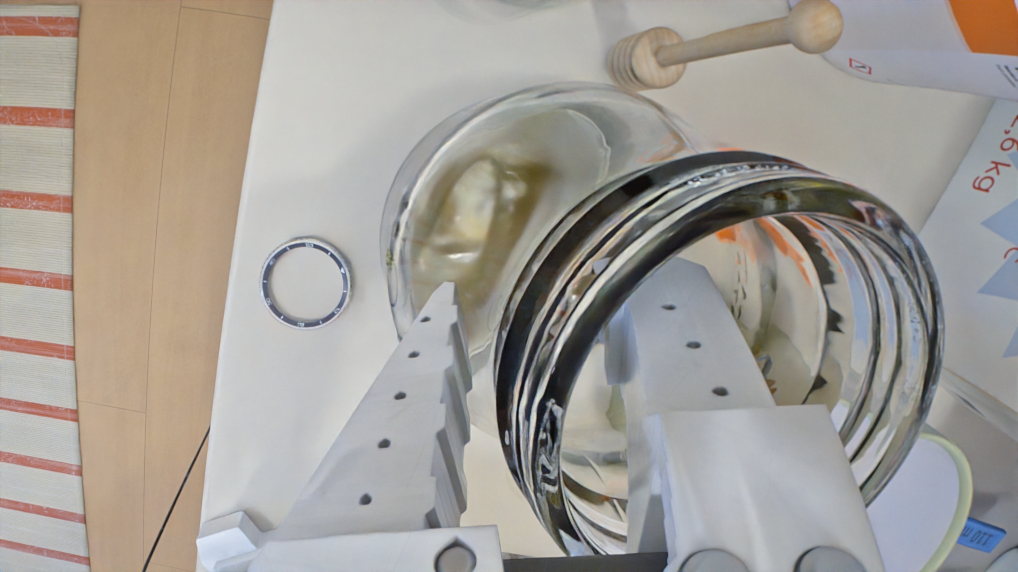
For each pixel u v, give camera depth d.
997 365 0.128
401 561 0.056
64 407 1.217
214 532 0.295
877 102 0.132
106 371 1.156
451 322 0.085
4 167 0.859
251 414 0.263
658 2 0.131
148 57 0.739
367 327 0.230
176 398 1.193
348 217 0.199
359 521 0.069
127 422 1.242
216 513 0.306
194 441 1.266
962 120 0.124
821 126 0.145
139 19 0.696
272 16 0.152
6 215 0.922
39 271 1.001
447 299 0.089
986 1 0.056
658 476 0.052
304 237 0.204
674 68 0.130
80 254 0.982
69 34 0.705
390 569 0.056
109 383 1.176
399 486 0.069
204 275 1.005
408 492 0.068
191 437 1.259
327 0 0.146
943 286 0.150
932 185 0.145
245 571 0.302
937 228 0.150
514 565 0.055
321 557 0.060
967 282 0.139
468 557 0.054
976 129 0.124
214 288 1.022
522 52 0.151
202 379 1.159
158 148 0.846
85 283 1.022
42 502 1.415
